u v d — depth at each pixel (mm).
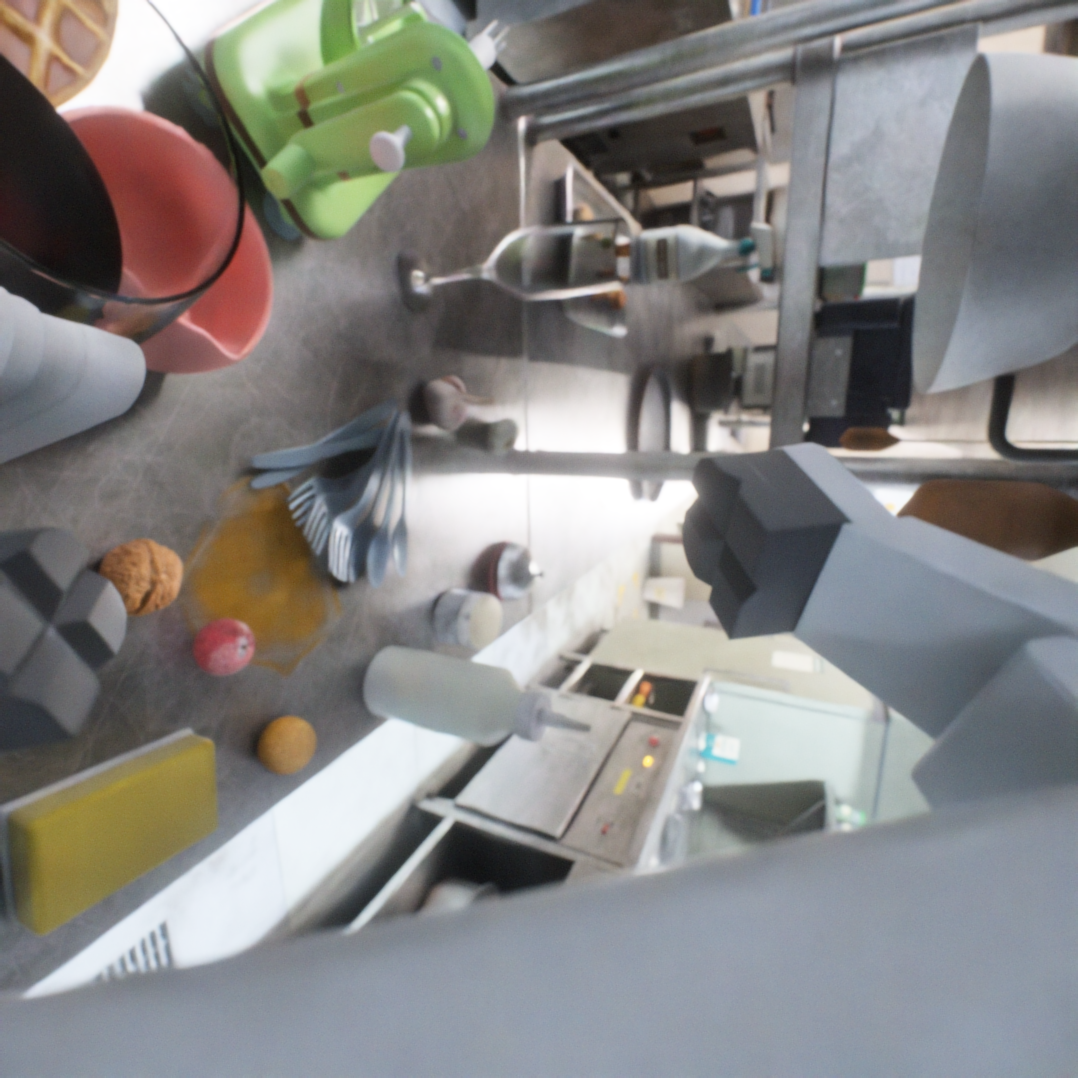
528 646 2897
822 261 614
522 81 2097
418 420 580
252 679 426
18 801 296
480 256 658
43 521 300
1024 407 874
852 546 57
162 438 352
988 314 278
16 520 290
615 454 782
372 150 294
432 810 2027
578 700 2746
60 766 317
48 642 58
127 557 317
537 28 1804
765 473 64
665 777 2159
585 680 3149
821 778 2851
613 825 1960
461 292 629
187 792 352
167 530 359
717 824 2965
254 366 405
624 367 1193
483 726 482
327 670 494
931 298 404
